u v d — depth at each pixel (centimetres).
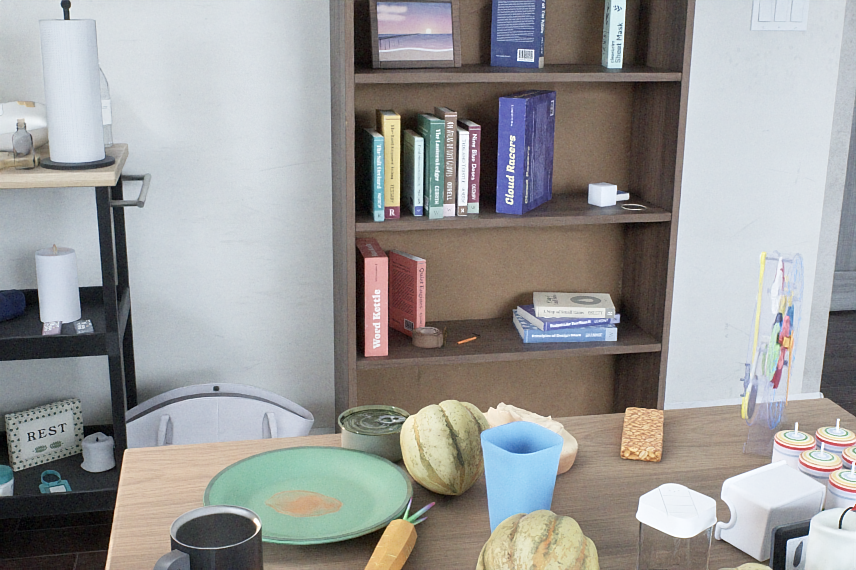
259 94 254.8
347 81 228.6
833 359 371.7
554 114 261.3
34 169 213.4
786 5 275.4
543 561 79.5
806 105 285.2
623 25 250.9
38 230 252.9
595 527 99.8
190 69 250.0
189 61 249.4
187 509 102.2
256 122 256.5
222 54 250.5
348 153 232.9
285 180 261.8
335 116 248.6
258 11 249.5
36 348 219.7
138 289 261.7
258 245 264.9
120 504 102.9
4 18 238.6
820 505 96.7
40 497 228.7
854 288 422.4
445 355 252.1
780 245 295.3
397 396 281.4
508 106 243.3
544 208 256.3
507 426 98.0
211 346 269.5
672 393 301.1
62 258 236.1
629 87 271.1
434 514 101.9
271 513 100.6
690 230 288.3
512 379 287.0
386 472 106.4
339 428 270.2
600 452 115.9
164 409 239.7
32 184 209.4
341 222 246.3
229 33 249.6
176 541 79.7
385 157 238.8
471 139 244.6
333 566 92.6
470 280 276.6
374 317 248.3
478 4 257.4
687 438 119.7
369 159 242.6
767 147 286.2
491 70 242.2
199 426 242.6
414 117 261.8
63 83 210.4
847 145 291.0
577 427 122.3
